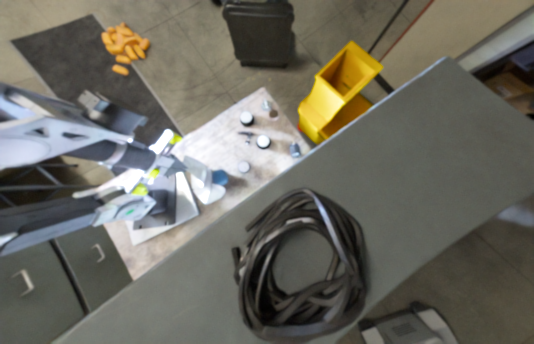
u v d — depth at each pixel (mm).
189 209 528
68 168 1325
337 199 165
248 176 563
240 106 606
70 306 862
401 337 1002
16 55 1459
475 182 169
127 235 533
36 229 282
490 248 1248
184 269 155
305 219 132
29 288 793
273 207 159
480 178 169
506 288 1213
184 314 150
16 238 270
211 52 1496
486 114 179
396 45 1192
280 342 128
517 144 175
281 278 154
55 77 1436
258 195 166
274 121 597
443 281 1211
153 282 153
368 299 152
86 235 1055
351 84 926
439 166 171
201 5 1564
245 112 571
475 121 178
